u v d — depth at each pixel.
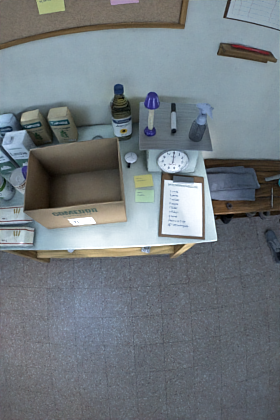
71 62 0.633
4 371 1.200
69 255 1.301
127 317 1.384
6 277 1.448
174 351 1.305
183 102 0.854
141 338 1.337
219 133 1.057
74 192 0.828
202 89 0.784
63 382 1.209
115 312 1.395
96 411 1.139
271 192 1.205
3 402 1.102
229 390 1.190
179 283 1.464
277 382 1.182
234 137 1.087
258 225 1.605
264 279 1.465
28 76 0.654
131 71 0.697
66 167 0.804
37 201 0.703
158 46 0.602
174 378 1.238
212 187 1.168
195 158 0.799
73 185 0.838
